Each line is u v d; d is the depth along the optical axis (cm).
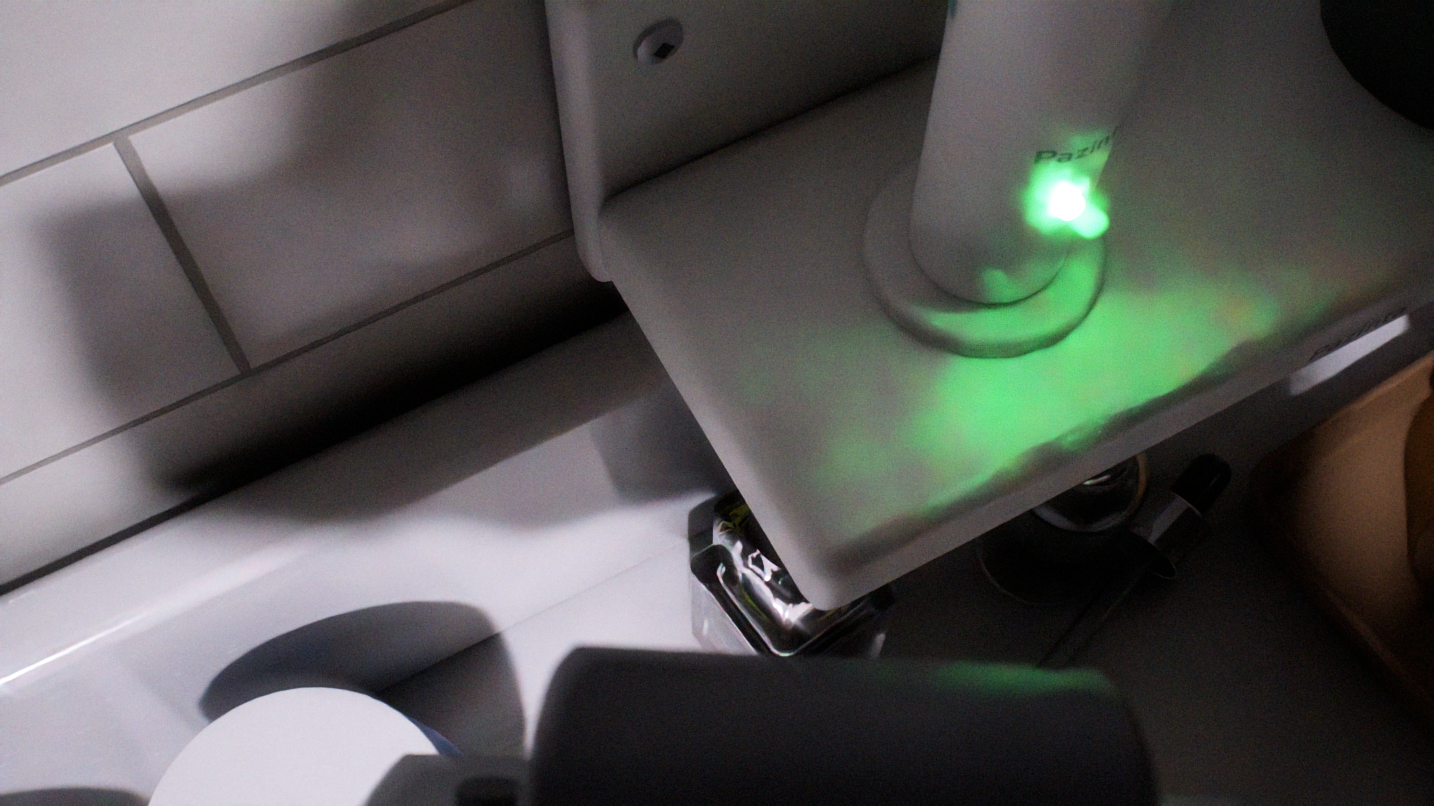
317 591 33.6
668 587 41.9
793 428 26.3
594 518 37.8
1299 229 28.2
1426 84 28.4
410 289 30.7
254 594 32.3
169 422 30.3
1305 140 29.0
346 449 32.7
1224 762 39.9
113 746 35.0
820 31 27.7
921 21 29.1
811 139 29.0
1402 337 45.5
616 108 26.6
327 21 23.7
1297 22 30.3
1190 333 27.2
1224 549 42.5
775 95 28.7
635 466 36.5
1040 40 20.7
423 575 35.6
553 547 38.0
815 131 29.0
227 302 28.1
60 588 31.2
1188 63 29.8
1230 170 28.7
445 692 40.6
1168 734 40.2
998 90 21.9
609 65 25.6
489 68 26.4
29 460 29.1
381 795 13.8
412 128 26.7
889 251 27.4
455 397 33.2
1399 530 42.4
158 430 30.4
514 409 33.1
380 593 35.3
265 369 30.5
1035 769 10.1
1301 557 40.5
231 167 25.3
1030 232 24.8
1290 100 29.4
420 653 39.4
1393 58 28.6
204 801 30.4
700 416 27.8
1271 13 30.4
